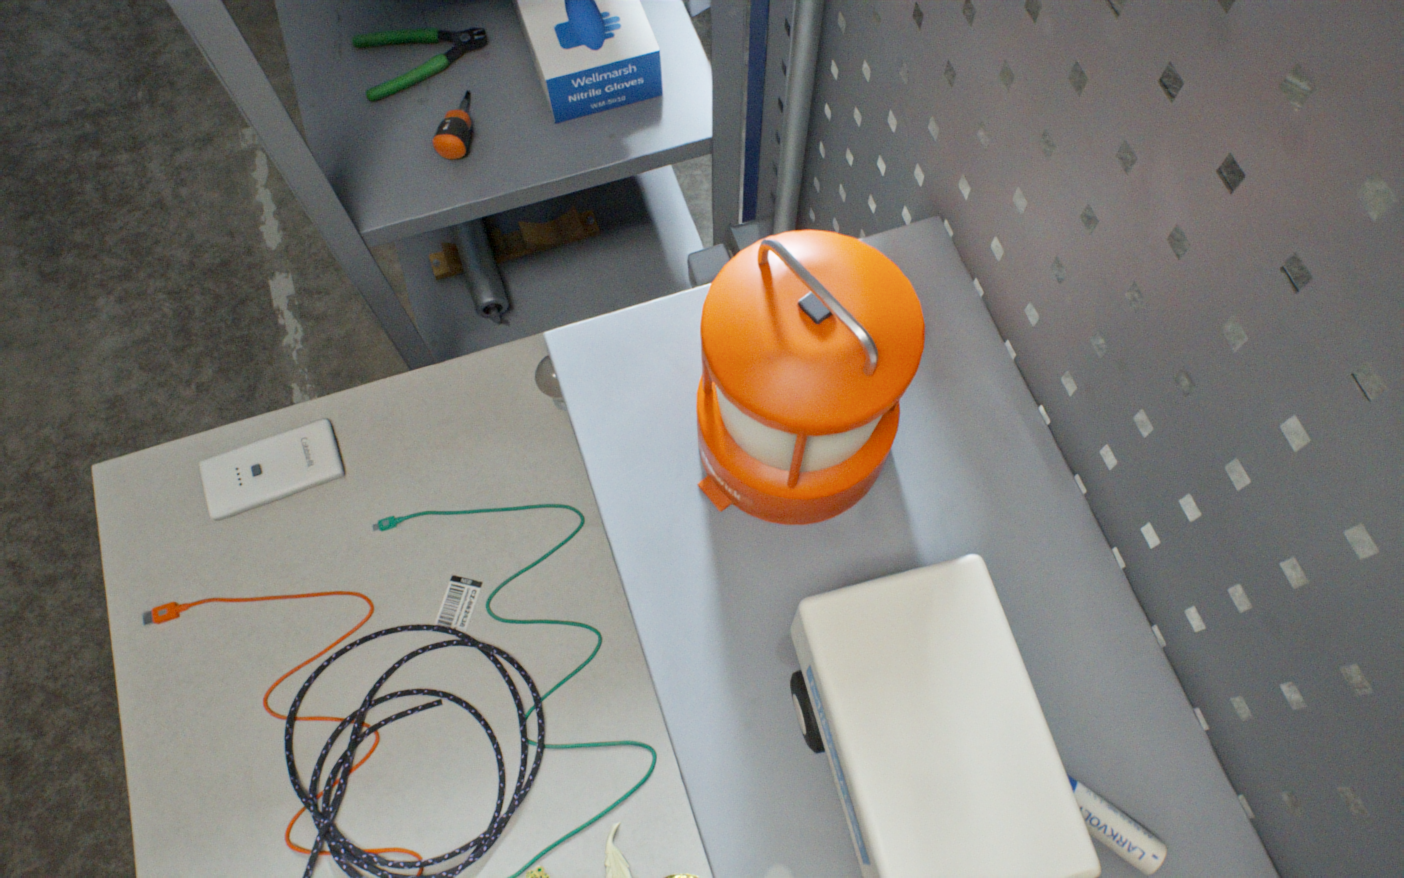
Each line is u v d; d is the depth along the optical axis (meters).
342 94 1.107
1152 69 0.328
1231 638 0.386
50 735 1.785
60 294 2.130
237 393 2.043
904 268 0.513
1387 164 0.252
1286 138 0.281
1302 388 0.306
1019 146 0.426
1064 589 0.449
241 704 0.933
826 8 0.595
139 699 0.935
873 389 0.359
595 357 0.493
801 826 0.411
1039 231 0.432
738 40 0.966
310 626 0.962
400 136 1.085
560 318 1.489
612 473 0.470
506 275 1.517
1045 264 0.436
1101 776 0.419
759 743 0.423
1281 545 0.339
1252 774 0.402
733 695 0.431
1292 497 0.326
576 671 0.942
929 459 0.473
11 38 2.391
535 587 0.977
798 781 0.418
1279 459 0.327
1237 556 0.366
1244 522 0.356
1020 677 0.348
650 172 1.591
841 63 0.599
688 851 0.887
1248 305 0.318
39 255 2.166
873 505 0.464
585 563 0.986
